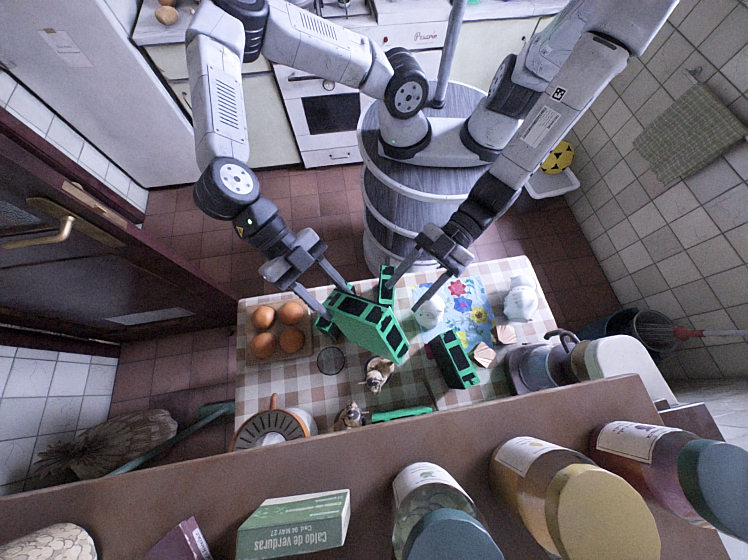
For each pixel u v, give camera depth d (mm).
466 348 778
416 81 644
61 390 1175
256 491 269
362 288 842
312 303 475
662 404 436
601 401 306
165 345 1500
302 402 717
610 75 352
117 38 1104
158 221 1802
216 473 274
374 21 1227
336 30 550
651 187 1377
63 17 1022
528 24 1341
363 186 1101
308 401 718
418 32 1283
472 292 844
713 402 862
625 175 1495
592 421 298
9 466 974
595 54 346
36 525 255
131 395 1401
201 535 253
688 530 263
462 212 500
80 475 1040
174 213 1830
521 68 592
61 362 1192
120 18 1101
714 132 1068
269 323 765
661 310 1419
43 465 923
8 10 980
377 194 1085
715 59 1077
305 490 270
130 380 1428
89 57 1143
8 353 1020
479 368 759
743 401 812
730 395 906
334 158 1840
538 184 1727
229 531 256
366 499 268
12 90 1163
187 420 1363
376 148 876
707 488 189
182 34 1132
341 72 593
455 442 288
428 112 946
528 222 1857
